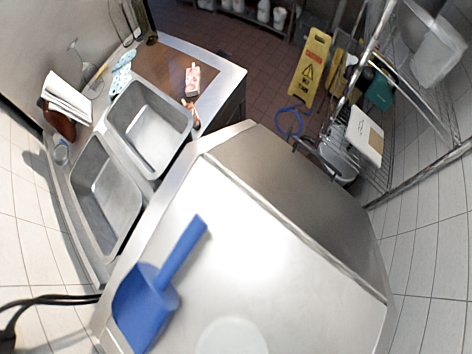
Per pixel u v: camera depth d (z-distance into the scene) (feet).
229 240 0.899
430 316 0.714
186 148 1.075
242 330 0.749
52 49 1.347
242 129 1.684
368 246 1.108
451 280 0.656
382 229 1.956
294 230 0.933
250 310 0.782
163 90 1.853
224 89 1.833
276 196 1.058
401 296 1.126
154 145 1.611
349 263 0.873
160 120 1.708
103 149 1.465
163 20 7.661
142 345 0.682
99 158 1.459
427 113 1.554
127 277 0.646
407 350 0.766
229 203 0.963
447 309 0.598
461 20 0.936
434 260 0.895
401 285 1.192
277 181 1.199
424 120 1.603
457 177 0.868
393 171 2.162
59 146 1.461
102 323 0.704
